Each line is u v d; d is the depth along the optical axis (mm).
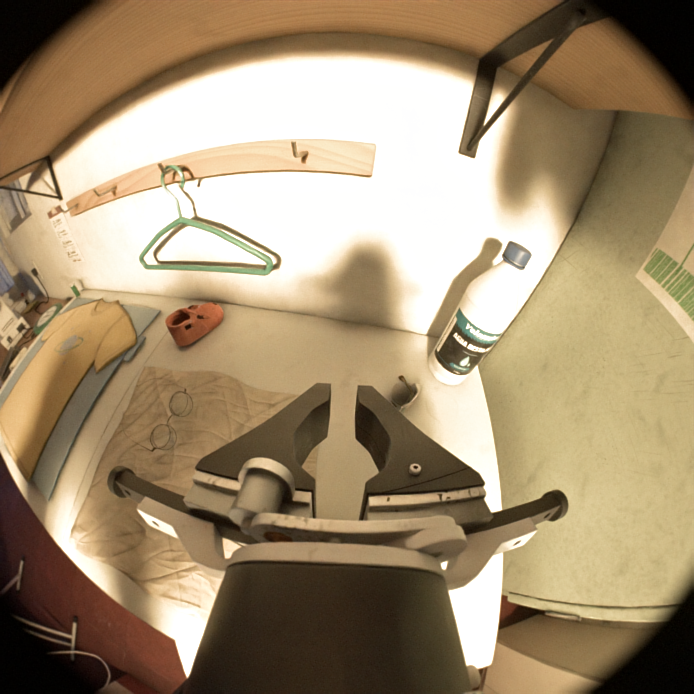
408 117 182
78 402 242
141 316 406
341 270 377
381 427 95
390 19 68
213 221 323
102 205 274
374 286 392
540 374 287
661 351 83
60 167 165
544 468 226
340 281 395
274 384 348
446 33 71
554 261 264
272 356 384
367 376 375
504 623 392
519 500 250
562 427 217
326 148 217
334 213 302
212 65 123
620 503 87
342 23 81
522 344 346
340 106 183
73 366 282
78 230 313
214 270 341
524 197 218
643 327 109
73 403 237
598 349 177
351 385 360
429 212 276
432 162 222
